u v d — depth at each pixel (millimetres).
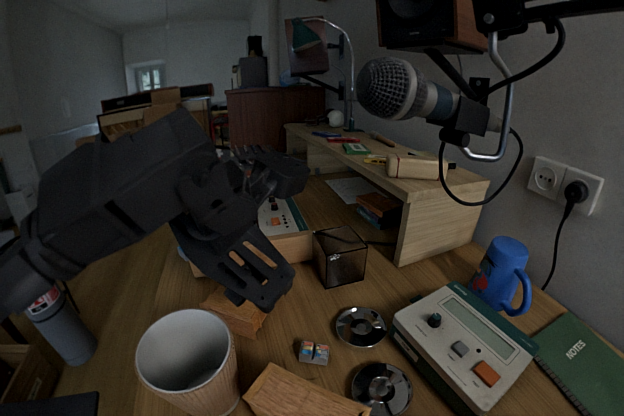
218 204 163
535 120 360
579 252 302
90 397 271
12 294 71
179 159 110
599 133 247
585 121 266
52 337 674
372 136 817
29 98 1712
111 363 833
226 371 185
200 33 4663
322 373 275
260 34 3541
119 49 4024
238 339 320
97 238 107
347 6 939
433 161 429
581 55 241
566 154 312
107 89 3685
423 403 225
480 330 263
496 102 438
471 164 542
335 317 362
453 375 213
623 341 205
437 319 274
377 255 506
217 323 234
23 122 1650
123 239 120
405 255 457
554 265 328
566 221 326
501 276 320
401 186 415
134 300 1227
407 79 157
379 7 367
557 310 307
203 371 264
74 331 770
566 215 290
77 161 106
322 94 1296
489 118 222
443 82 572
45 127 2046
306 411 150
